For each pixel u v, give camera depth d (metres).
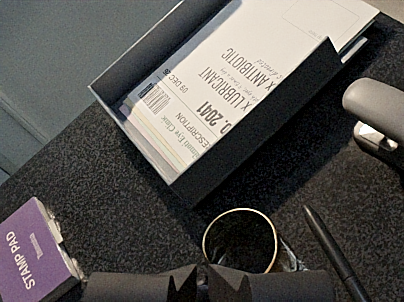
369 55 0.520
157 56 0.649
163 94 0.614
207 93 0.581
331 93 0.520
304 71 0.502
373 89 0.431
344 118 0.497
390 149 0.446
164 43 0.646
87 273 0.552
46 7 1.723
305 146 0.504
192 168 0.501
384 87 0.427
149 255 0.527
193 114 0.575
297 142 0.511
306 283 0.143
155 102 0.614
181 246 0.514
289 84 0.502
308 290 0.141
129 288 0.149
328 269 0.427
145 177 0.585
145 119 0.609
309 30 0.555
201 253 0.499
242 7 0.625
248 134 0.508
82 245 0.576
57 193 0.638
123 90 0.652
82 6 1.759
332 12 0.551
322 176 0.477
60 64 1.813
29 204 0.629
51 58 1.795
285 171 0.501
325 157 0.486
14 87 1.798
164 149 0.573
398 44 0.508
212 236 0.469
